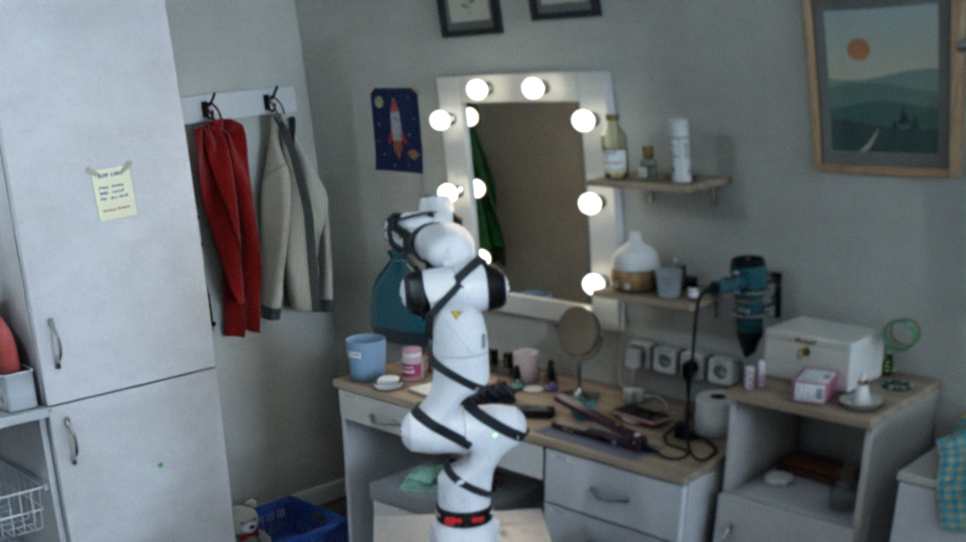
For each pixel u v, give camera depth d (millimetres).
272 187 3559
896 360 1995
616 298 2486
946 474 1620
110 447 2969
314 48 3566
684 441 2306
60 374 2868
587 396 2693
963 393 1867
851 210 2024
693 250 2454
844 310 2095
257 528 3679
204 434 3087
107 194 2831
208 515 3145
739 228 2313
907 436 1870
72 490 2945
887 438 1823
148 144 2856
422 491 2942
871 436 1788
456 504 2187
